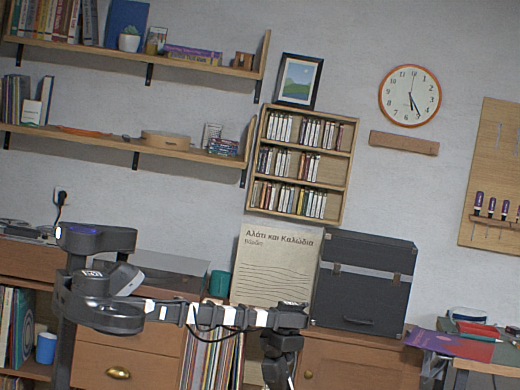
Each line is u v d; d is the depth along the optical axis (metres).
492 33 5.009
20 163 5.153
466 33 5.012
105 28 5.037
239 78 5.068
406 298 4.873
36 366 4.992
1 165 5.156
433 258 5.198
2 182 5.171
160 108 5.098
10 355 4.884
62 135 4.858
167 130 5.116
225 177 5.149
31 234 4.833
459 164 5.119
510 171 5.090
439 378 4.747
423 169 5.126
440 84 5.056
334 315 4.883
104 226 2.977
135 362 4.848
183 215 5.184
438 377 4.749
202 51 4.837
